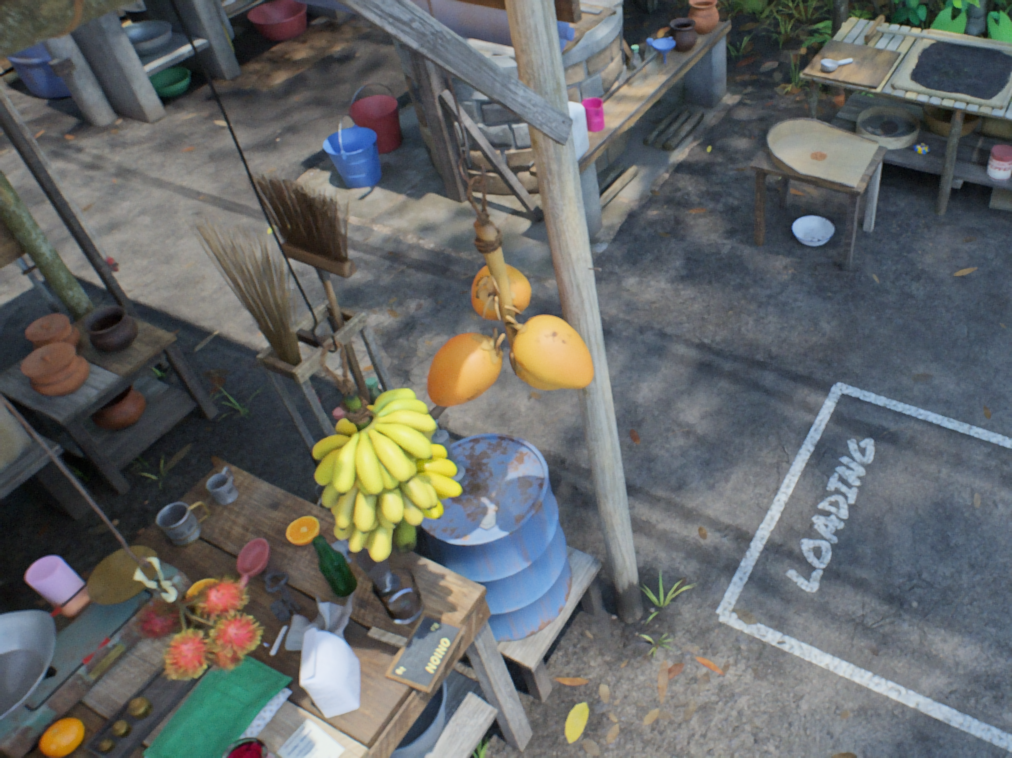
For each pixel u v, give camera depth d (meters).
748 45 5.635
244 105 5.335
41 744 1.678
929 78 4.032
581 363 1.584
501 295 1.571
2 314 3.949
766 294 3.886
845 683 2.582
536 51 1.438
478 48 4.080
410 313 3.867
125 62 4.962
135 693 1.769
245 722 1.711
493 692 2.216
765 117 5.033
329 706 1.706
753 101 5.175
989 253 4.050
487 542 2.109
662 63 4.636
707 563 2.894
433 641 1.850
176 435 3.382
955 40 4.222
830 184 3.701
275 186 2.250
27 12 0.746
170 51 5.289
